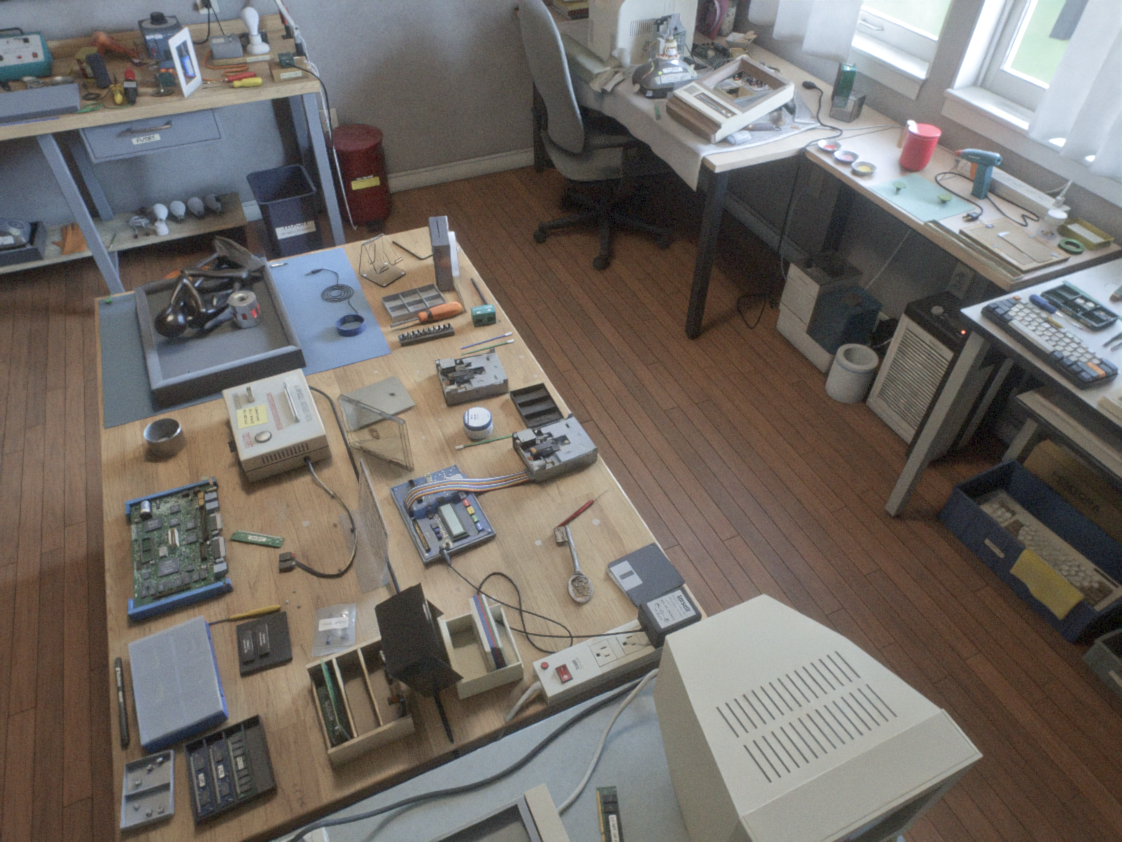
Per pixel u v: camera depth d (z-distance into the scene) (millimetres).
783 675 821
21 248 2895
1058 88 1951
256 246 3317
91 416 2557
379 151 3272
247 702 1077
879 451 2481
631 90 2701
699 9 3120
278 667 1115
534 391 1545
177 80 2635
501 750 994
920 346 2329
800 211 3136
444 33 3305
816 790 717
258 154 3307
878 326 2813
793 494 2349
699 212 3568
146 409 1495
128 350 1623
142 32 2627
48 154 2486
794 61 2923
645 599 1196
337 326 1658
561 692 1062
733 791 721
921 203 2155
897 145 2356
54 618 2015
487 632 1053
